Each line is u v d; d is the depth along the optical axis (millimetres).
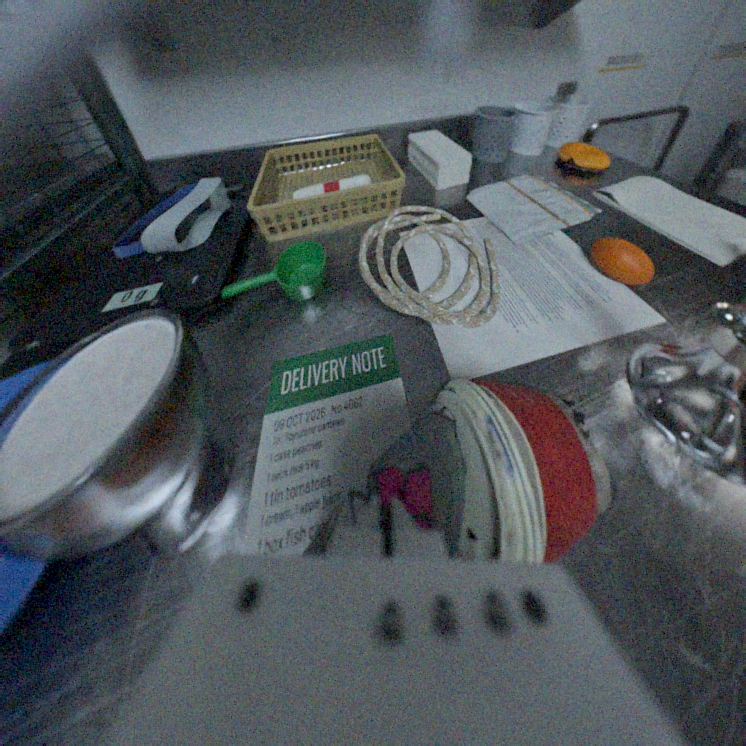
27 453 121
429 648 58
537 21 719
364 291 346
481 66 732
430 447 153
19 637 153
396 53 649
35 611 160
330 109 661
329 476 202
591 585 159
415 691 52
